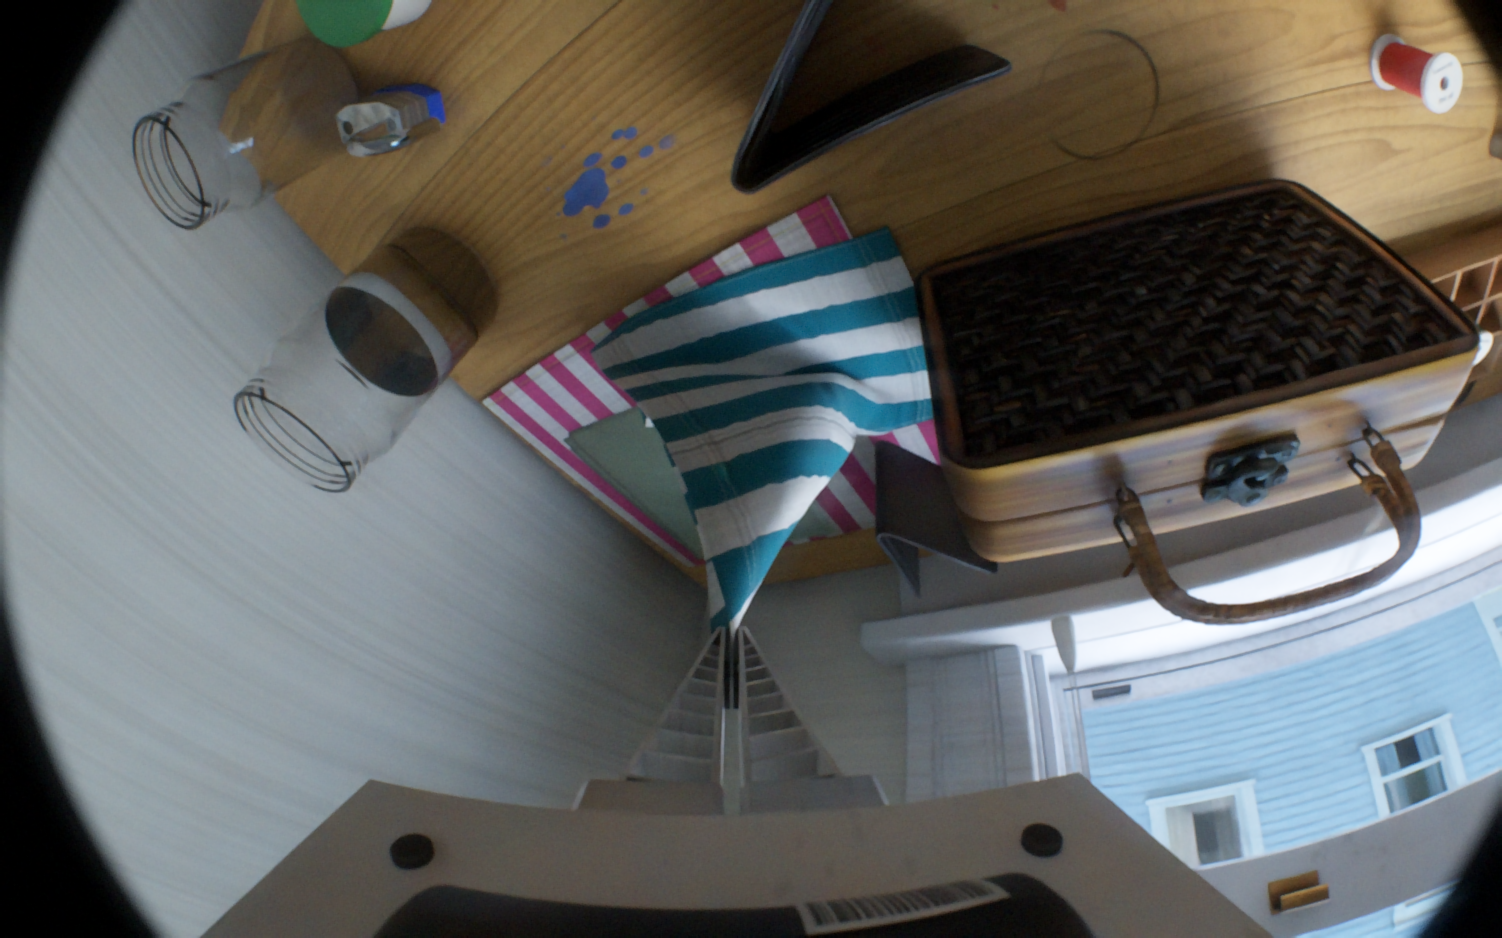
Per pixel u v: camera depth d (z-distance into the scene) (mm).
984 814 65
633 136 244
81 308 153
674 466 268
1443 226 179
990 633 407
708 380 298
